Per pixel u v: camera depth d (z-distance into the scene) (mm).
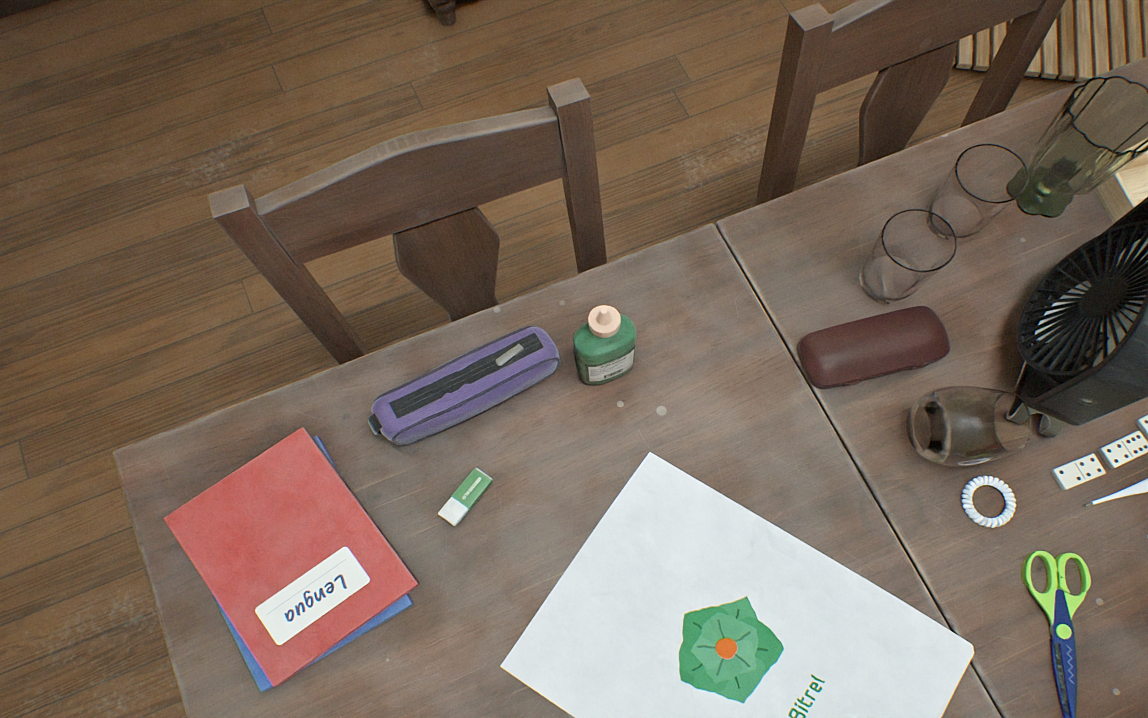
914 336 863
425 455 855
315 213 804
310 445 836
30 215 1810
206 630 799
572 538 826
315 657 771
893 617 798
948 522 829
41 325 1725
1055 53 1890
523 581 813
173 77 1928
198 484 846
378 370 886
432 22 1975
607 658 786
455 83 1917
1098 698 774
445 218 890
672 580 810
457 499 828
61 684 1494
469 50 1948
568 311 907
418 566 818
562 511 835
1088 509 832
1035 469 846
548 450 856
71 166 1850
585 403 872
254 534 808
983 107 1123
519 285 1748
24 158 1858
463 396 821
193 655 792
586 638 793
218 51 1951
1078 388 731
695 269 922
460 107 1895
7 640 1520
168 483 847
